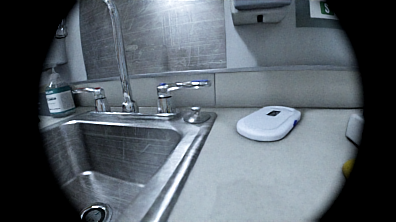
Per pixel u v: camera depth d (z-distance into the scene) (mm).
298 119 247
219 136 225
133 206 108
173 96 412
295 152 167
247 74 344
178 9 358
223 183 132
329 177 119
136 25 400
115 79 449
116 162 332
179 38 380
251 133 202
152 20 384
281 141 195
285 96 334
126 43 425
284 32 312
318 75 301
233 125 262
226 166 155
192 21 358
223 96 374
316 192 107
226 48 357
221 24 343
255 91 350
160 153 288
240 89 358
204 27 355
